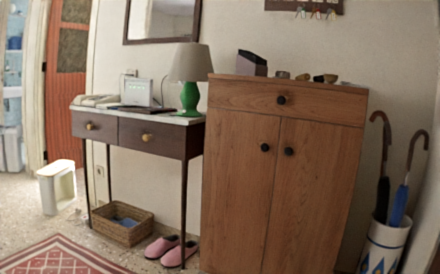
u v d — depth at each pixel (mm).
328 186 1066
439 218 800
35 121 2301
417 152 1149
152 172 1777
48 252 1390
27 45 2225
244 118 1162
